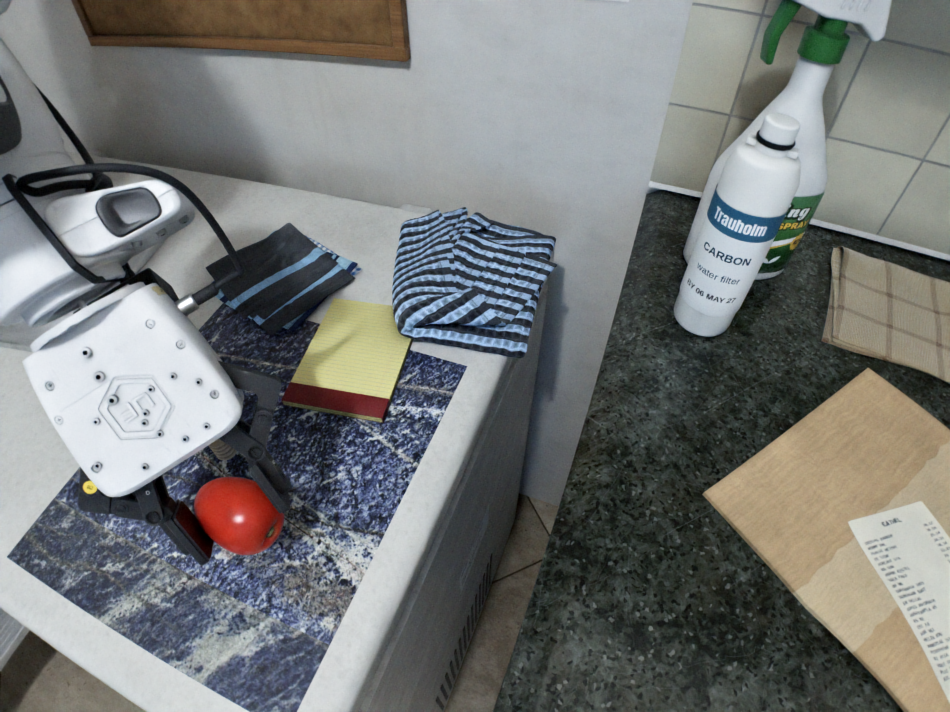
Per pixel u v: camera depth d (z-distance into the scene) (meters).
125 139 0.889
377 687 0.387
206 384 0.297
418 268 0.551
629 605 0.311
